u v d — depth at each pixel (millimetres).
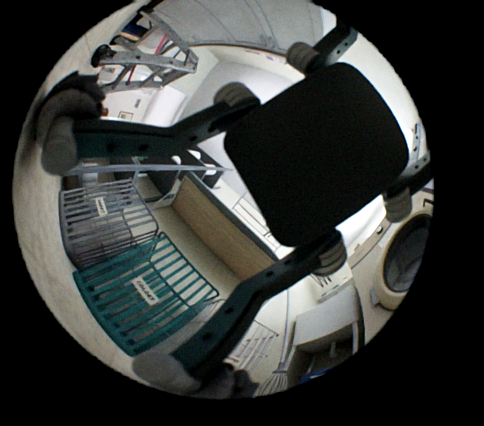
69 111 63
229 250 899
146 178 1200
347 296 417
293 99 168
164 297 510
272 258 773
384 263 216
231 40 603
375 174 115
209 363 52
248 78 1820
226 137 236
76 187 576
